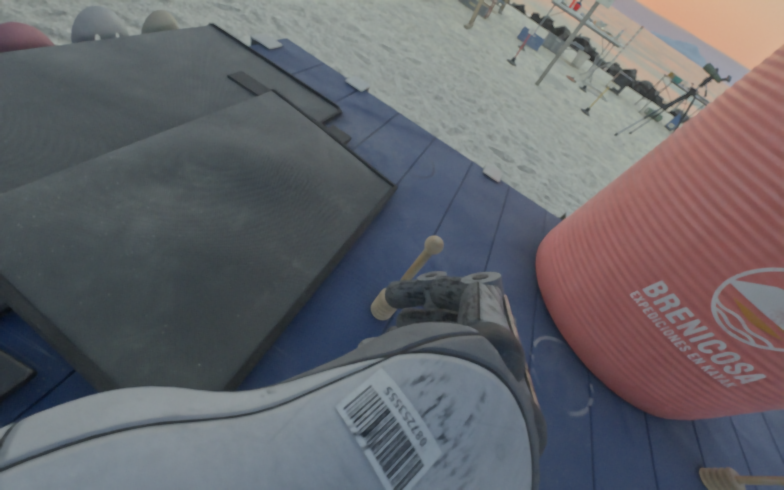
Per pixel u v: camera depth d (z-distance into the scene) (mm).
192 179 242
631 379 295
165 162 245
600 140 4124
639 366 284
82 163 230
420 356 59
